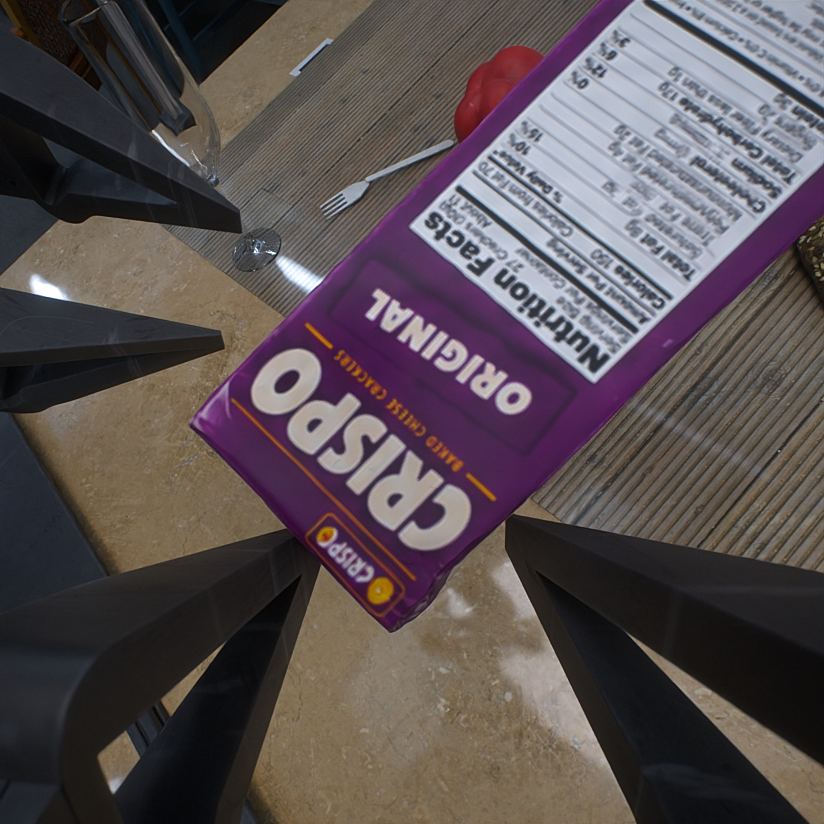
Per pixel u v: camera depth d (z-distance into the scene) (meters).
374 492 0.086
